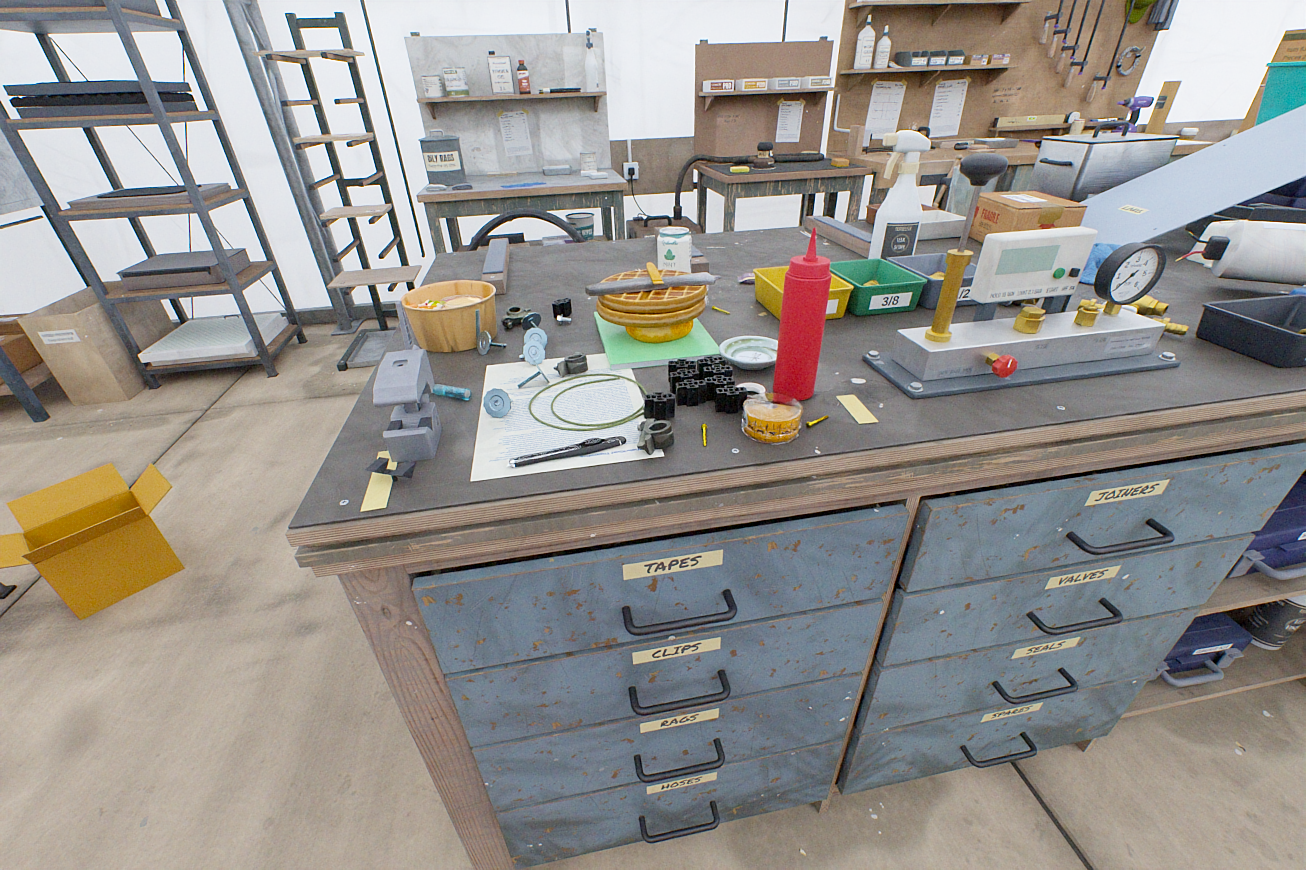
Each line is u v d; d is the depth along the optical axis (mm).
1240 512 810
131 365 2870
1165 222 1203
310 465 2271
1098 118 3602
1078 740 1134
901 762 1038
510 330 956
